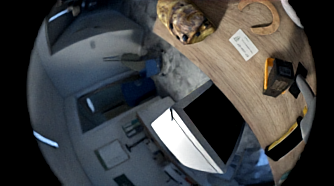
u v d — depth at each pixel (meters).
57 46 0.560
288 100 0.104
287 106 0.108
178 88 1.610
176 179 0.890
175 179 0.888
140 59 1.284
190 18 0.156
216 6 0.185
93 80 1.679
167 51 1.461
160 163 1.305
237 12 0.151
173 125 0.429
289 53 0.071
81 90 1.480
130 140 1.402
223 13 0.184
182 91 1.562
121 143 1.301
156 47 1.628
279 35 0.080
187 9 0.150
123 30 1.397
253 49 0.170
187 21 0.161
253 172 0.732
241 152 0.975
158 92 2.195
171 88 1.758
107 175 0.785
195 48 0.319
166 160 1.288
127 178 0.905
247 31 0.160
